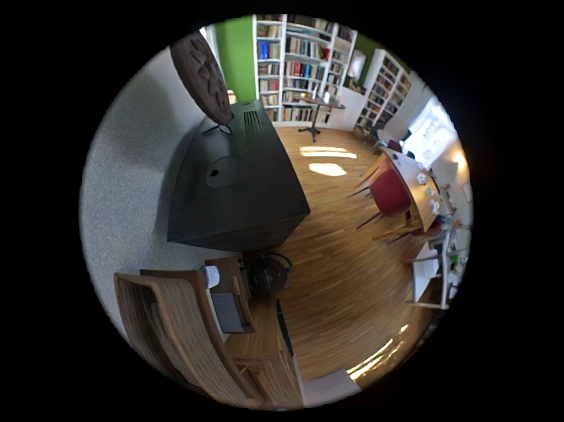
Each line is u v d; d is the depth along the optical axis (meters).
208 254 0.474
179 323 0.059
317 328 0.748
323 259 1.043
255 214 0.201
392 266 0.957
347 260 1.032
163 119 0.192
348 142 1.867
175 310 0.066
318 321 0.784
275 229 0.276
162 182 0.244
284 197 0.215
